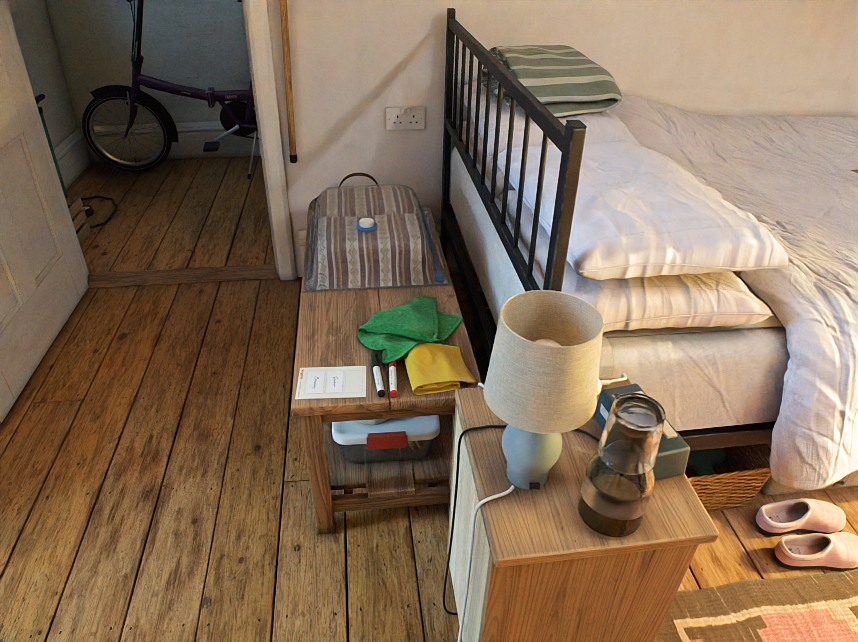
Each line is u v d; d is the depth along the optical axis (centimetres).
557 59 187.2
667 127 211.6
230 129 344.5
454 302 162.3
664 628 135.9
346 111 225.6
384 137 232.9
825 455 129.3
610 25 219.1
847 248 152.8
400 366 139.9
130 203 323.4
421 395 131.9
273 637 133.9
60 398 196.5
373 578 146.6
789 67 235.2
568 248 119.3
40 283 212.9
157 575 145.5
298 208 244.7
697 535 89.1
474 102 198.0
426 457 161.7
